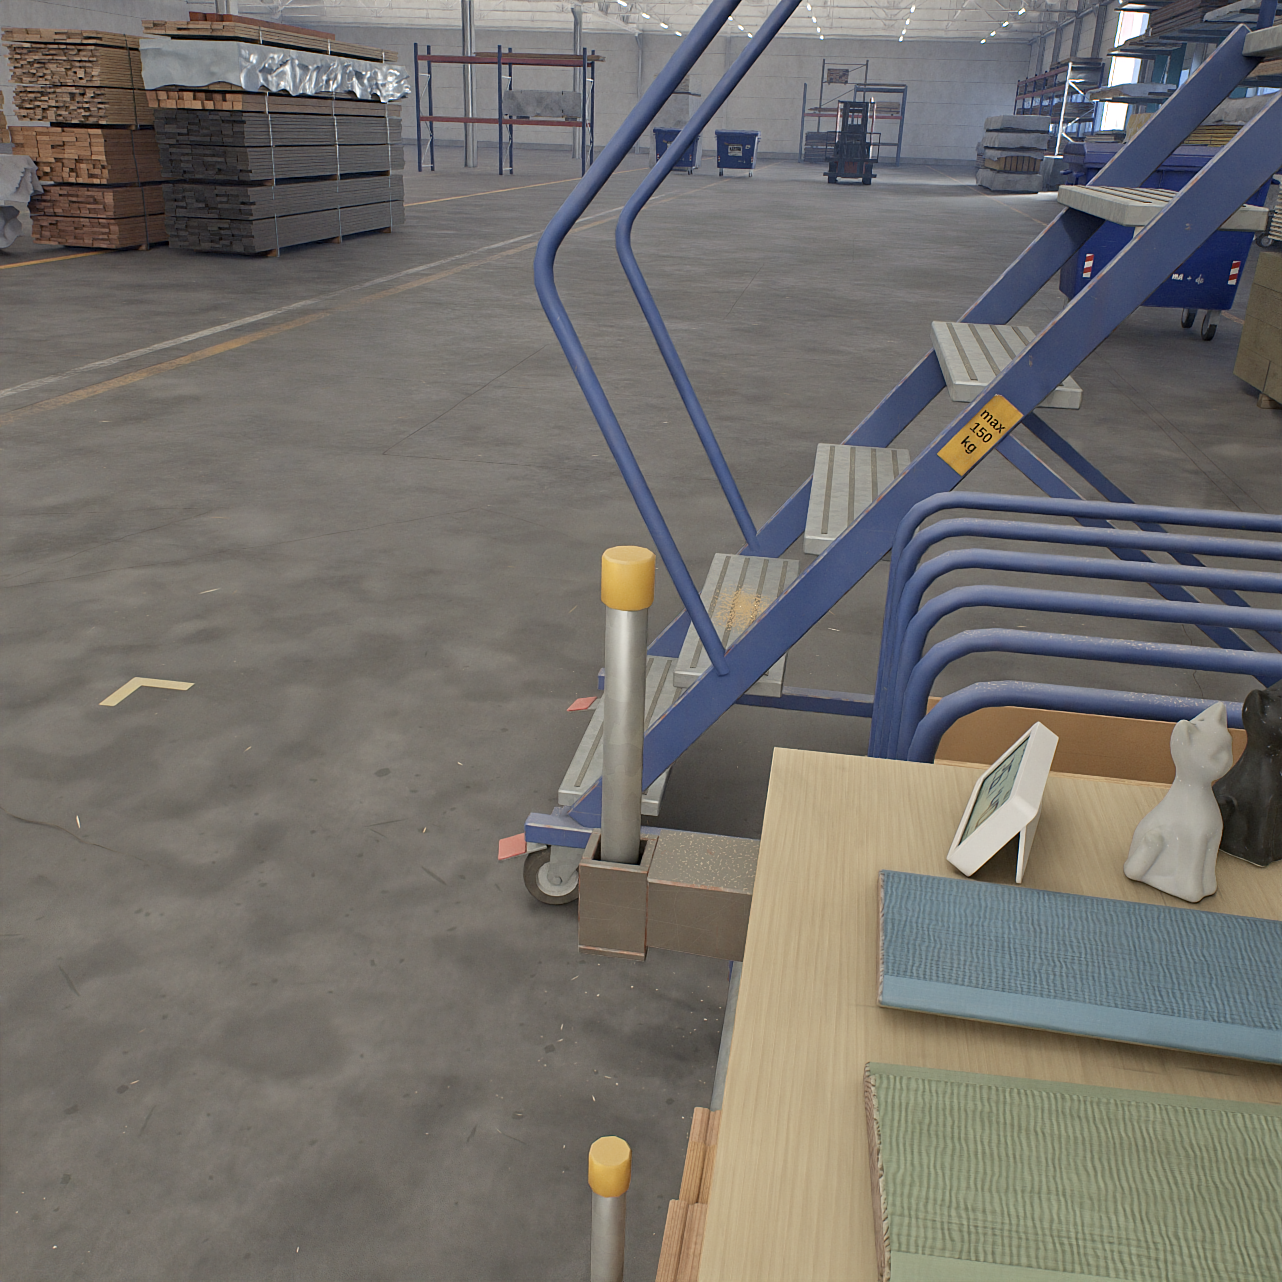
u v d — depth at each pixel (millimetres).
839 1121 533
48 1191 1599
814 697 2627
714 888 731
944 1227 455
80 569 3747
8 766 2619
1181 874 694
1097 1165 486
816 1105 541
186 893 2215
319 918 2159
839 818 769
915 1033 587
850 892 694
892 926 627
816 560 1856
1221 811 733
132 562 3820
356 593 3637
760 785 2650
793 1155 515
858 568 1845
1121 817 781
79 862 2295
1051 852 740
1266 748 714
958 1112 509
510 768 2683
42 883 2229
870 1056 571
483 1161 1667
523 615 3519
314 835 2407
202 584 3663
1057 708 1084
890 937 619
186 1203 1588
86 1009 1922
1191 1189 476
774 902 683
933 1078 544
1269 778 717
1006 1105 514
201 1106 1743
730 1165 508
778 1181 502
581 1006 1967
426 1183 1630
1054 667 3298
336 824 2447
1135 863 702
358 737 2793
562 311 1775
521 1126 1728
